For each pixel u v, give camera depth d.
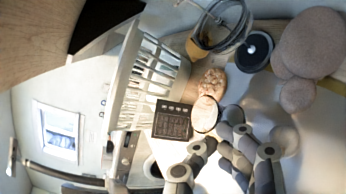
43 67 0.194
